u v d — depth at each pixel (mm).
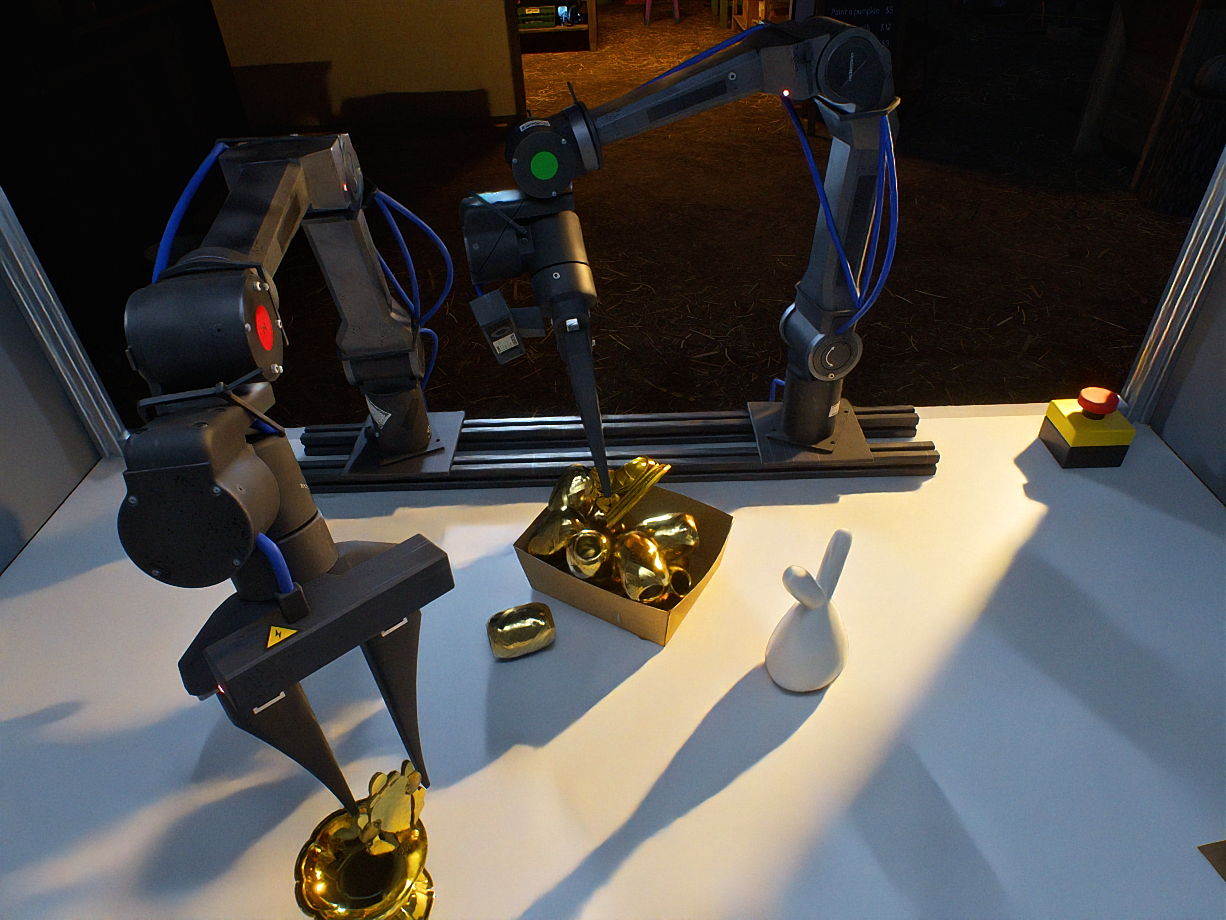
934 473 915
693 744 654
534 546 752
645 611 704
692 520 745
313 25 4795
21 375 897
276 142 587
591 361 666
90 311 2803
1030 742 641
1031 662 704
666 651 733
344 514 912
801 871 569
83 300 2769
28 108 2544
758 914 547
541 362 2674
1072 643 718
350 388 2596
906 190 3839
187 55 3500
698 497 907
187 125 3484
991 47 6393
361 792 634
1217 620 731
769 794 617
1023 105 4961
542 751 656
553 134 650
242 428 389
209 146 3640
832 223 764
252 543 363
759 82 670
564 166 667
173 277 407
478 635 758
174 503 351
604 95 5701
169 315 376
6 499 870
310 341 2874
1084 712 661
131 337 376
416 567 418
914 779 621
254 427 427
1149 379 937
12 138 2470
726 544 799
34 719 705
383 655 490
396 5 4724
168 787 646
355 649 752
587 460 931
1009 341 2639
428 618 779
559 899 561
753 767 635
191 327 377
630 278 3179
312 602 401
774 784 623
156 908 569
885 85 677
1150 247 3181
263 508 377
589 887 567
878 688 689
